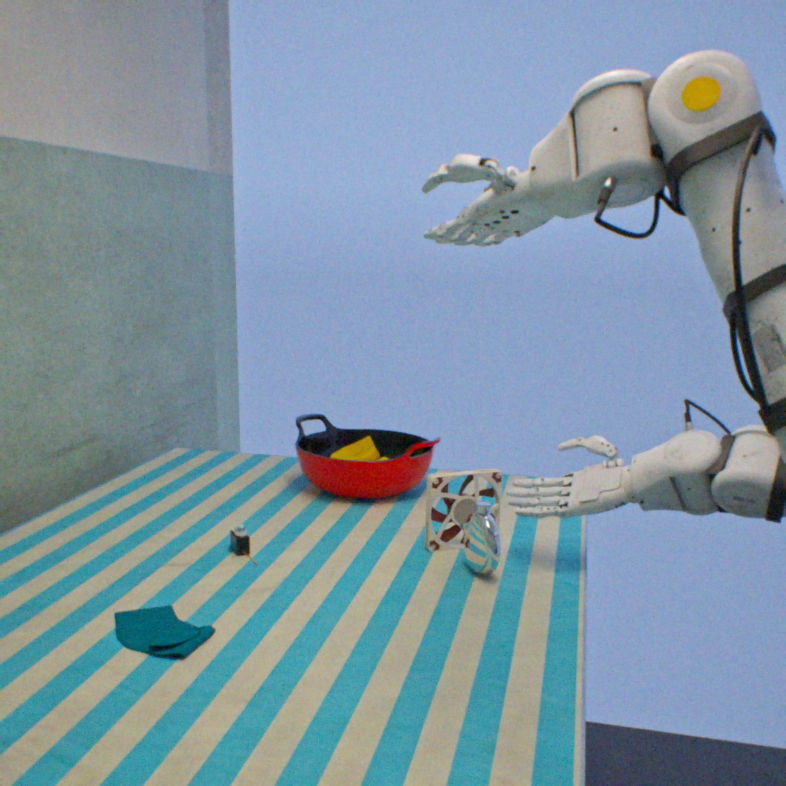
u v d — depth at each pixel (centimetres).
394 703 88.9
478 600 114.5
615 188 76.1
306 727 84.2
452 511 130.8
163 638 98.6
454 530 132.9
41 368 149.8
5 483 143.1
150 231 182.4
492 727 85.0
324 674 94.3
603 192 73.9
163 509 148.1
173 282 194.6
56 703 87.3
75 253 156.5
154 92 178.7
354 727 84.4
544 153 81.0
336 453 169.4
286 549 131.0
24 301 143.6
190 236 200.7
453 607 112.1
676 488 114.1
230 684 91.8
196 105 197.6
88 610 108.5
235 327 231.6
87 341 163.0
